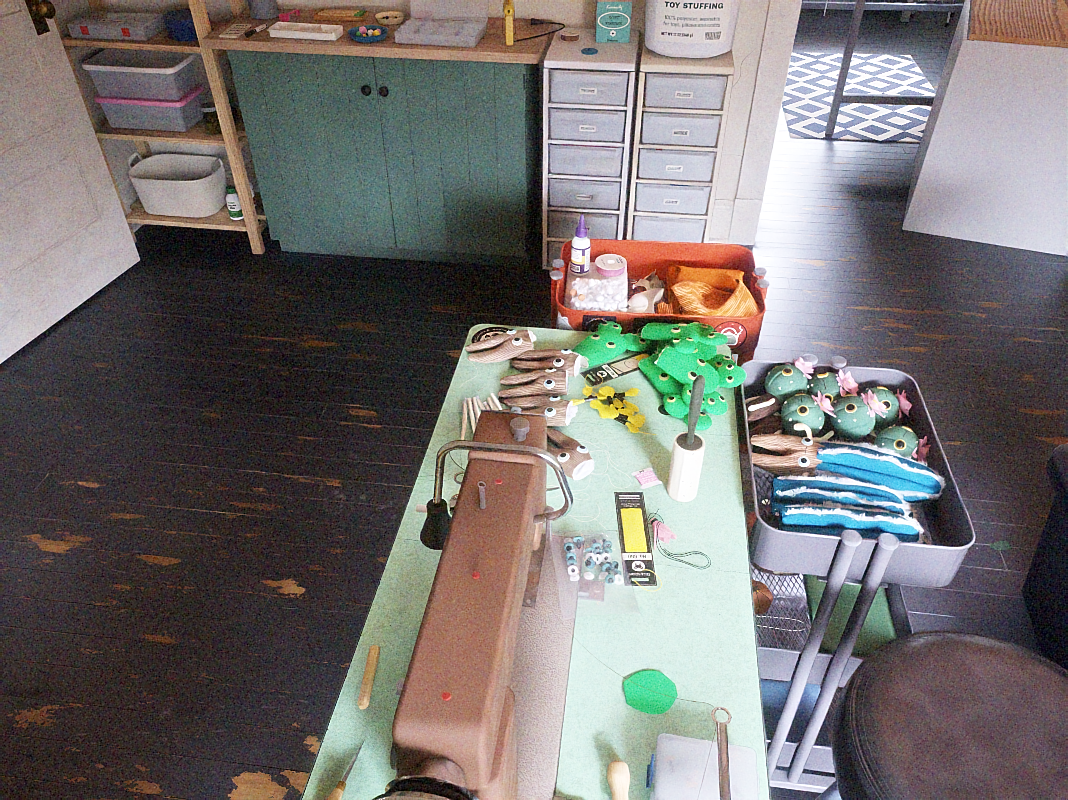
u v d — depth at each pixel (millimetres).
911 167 4001
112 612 1987
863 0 3884
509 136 2873
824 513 1192
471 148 2920
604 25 2781
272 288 3148
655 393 1454
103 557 2120
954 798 894
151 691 1824
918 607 1992
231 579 2062
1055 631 1816
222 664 1874
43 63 2717
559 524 1212
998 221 3334
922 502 1305
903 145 4213
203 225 3307
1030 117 3081
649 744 949
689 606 1098
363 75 2810
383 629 1071
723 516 1224
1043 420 2532
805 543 1179
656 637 1060
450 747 677
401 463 2388
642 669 1024
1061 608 1789
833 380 1435
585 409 1419
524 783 906
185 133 3118
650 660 1034
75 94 2858
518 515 854
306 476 2347
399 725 681
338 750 944
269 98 2909
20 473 2362
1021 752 938
